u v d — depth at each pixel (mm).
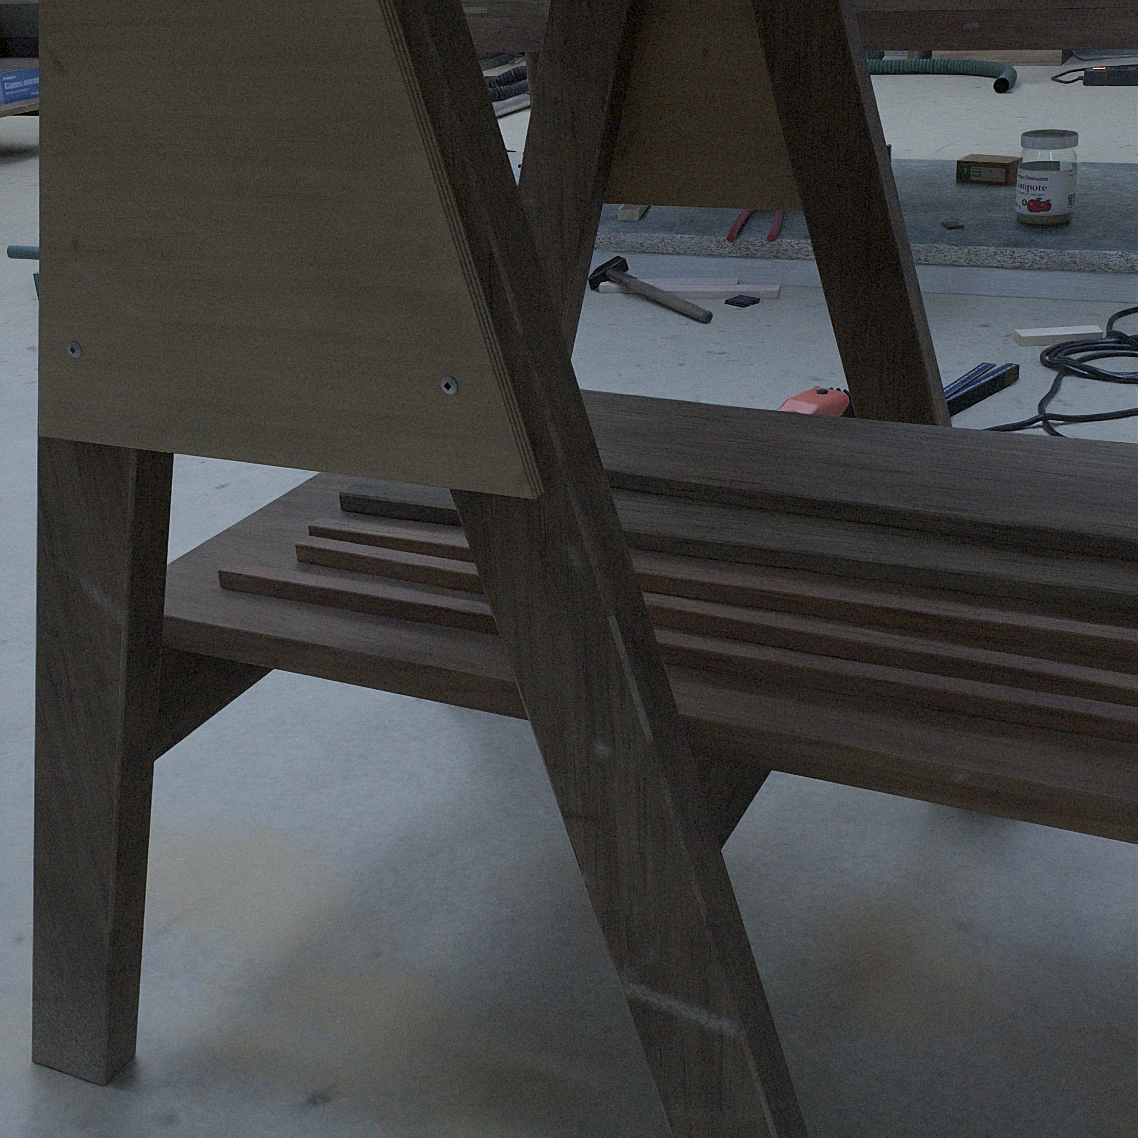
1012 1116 775
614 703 577
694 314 2128
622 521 785
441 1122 793
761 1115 629
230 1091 822
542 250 1010
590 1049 835
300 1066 836
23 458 1768
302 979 901
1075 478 775
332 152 522
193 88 536
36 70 3837
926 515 747
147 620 690
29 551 1516
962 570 710
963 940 901
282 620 727
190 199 555
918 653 644
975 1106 782
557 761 600
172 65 535
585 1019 857
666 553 773
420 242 521
